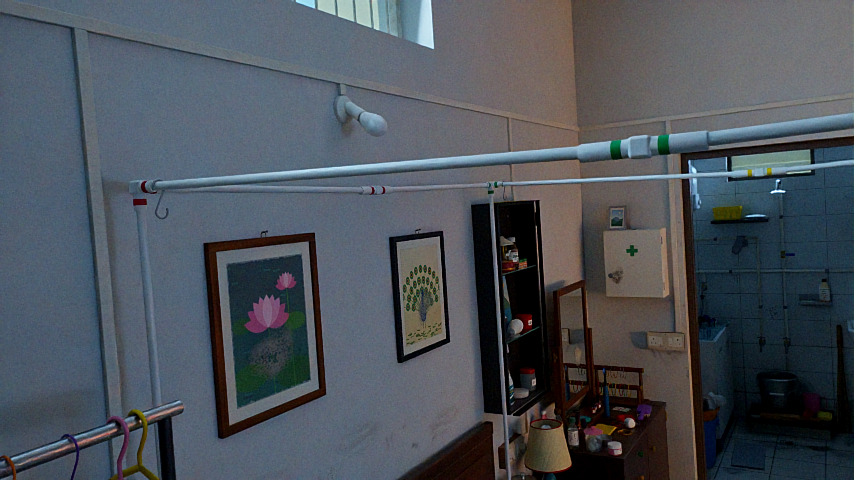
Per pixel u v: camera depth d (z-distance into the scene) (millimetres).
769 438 4977
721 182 5435
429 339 2324
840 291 5081
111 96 1333
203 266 1511
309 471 1790
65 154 1250
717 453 4750
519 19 3134
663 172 3598
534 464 2788
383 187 1939
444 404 2416
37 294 1199
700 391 3649
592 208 3807
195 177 1500
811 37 3219
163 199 1427
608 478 2895
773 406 5105
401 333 2162
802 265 5192
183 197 1471
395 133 2201
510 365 2904
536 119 3247
